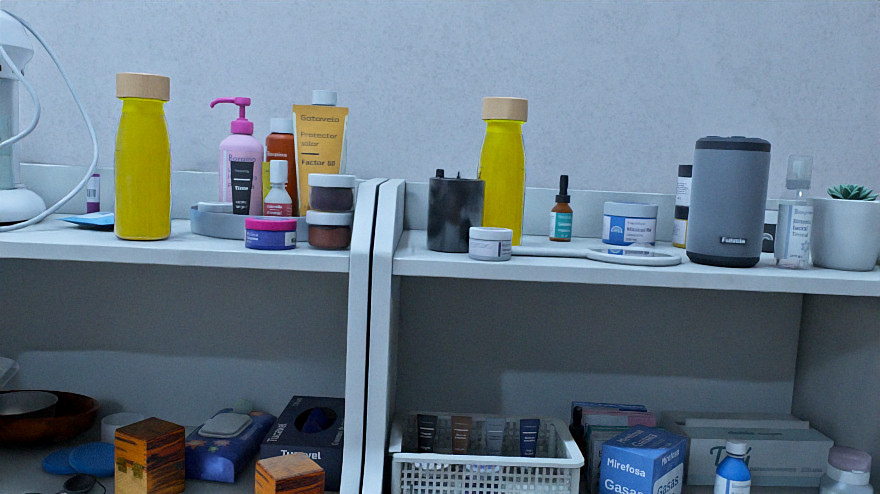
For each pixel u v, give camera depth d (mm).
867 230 919
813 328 1185
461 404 1235
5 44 977
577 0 1183
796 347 1232
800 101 1207
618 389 1236
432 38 1186
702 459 1091
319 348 1219
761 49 1196
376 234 868
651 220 1102
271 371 1223
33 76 1183
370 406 873
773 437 1105
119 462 962
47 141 1195
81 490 959
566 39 1190
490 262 860
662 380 1235
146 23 1176
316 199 888
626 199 1195
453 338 1221
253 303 1209
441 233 925
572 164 1213
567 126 1206
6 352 1212
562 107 1202
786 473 1103
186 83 1188
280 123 1105
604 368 1231
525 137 1207
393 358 1036
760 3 1188
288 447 1010
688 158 1215
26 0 1169
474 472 873
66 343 1212
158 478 956
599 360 1229
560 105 1202
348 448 879
